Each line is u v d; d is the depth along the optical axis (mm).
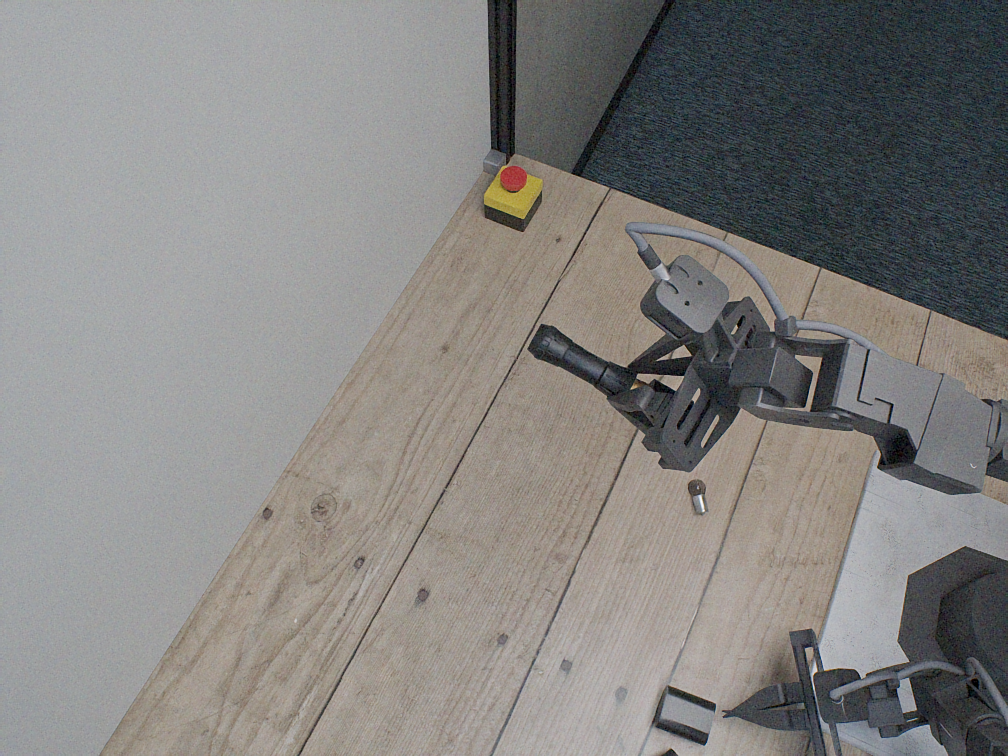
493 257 1144
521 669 876
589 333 1083
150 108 533
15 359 512
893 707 720
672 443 546
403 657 882
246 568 930
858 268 2158
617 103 2427
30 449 558
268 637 893
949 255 2180
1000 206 2265
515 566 931
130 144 530
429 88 927
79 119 481
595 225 1171
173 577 833
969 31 2638
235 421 824
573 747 837
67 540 639
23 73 431
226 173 641
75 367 568
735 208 2259
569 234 1164
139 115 526
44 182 476
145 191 562
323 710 855
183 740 840
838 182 2306
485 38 1018
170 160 573
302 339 891
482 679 871
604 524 955
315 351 935
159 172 568
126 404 642
